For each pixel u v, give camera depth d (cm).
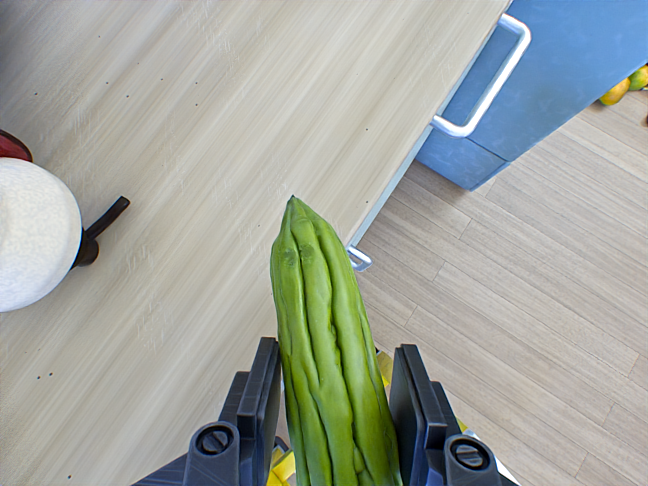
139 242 22.0
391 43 23.8
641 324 103.0
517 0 51.2
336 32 24.0
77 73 23.9
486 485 8.4
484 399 100.6
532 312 104.1
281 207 22.2
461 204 109.7
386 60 23.6
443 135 90.1
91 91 23.7
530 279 105.7
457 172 101.5
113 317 21.3
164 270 21.7
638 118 113.0
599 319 103.4
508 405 100.2
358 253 45.2
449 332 103.7
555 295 104.8
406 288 106.0
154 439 20.1
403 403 11.8
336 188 22.3
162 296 21.4
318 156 22.6
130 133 23.2
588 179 110.2
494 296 105.1
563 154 111.6
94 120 23.4
